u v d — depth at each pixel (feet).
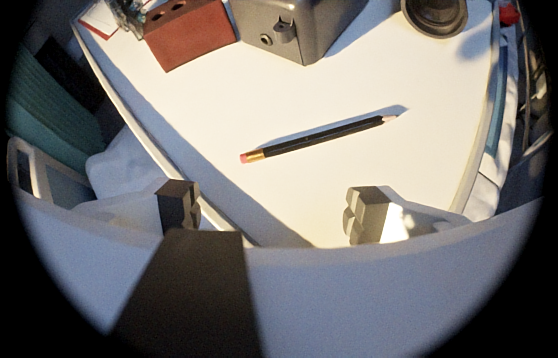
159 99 0.677
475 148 0.414
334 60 0.627
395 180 0.450
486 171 1.175
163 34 0.609
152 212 0.201
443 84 0.533
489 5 0.668
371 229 0.220
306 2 0.461
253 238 0.447
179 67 0.729
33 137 1.510
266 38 0.597
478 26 0.615
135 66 0.795
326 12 0.524
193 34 0.649
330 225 0.435
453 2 0.584
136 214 0.185
